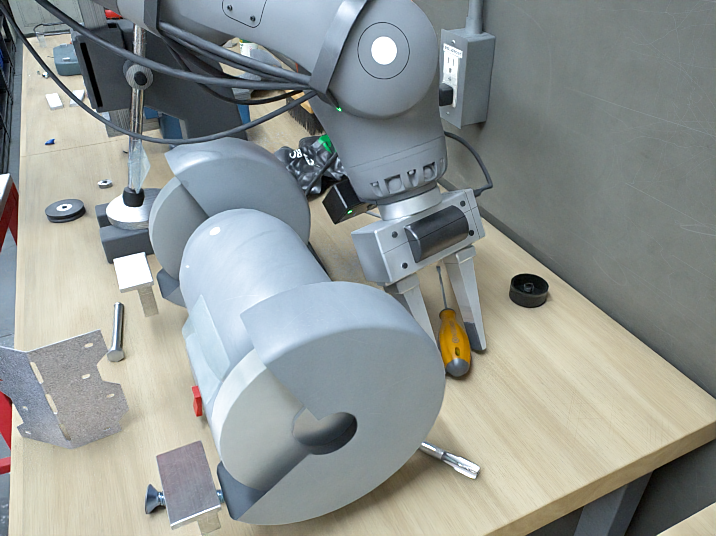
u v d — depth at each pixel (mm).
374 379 389
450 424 562
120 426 566
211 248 496
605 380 606
